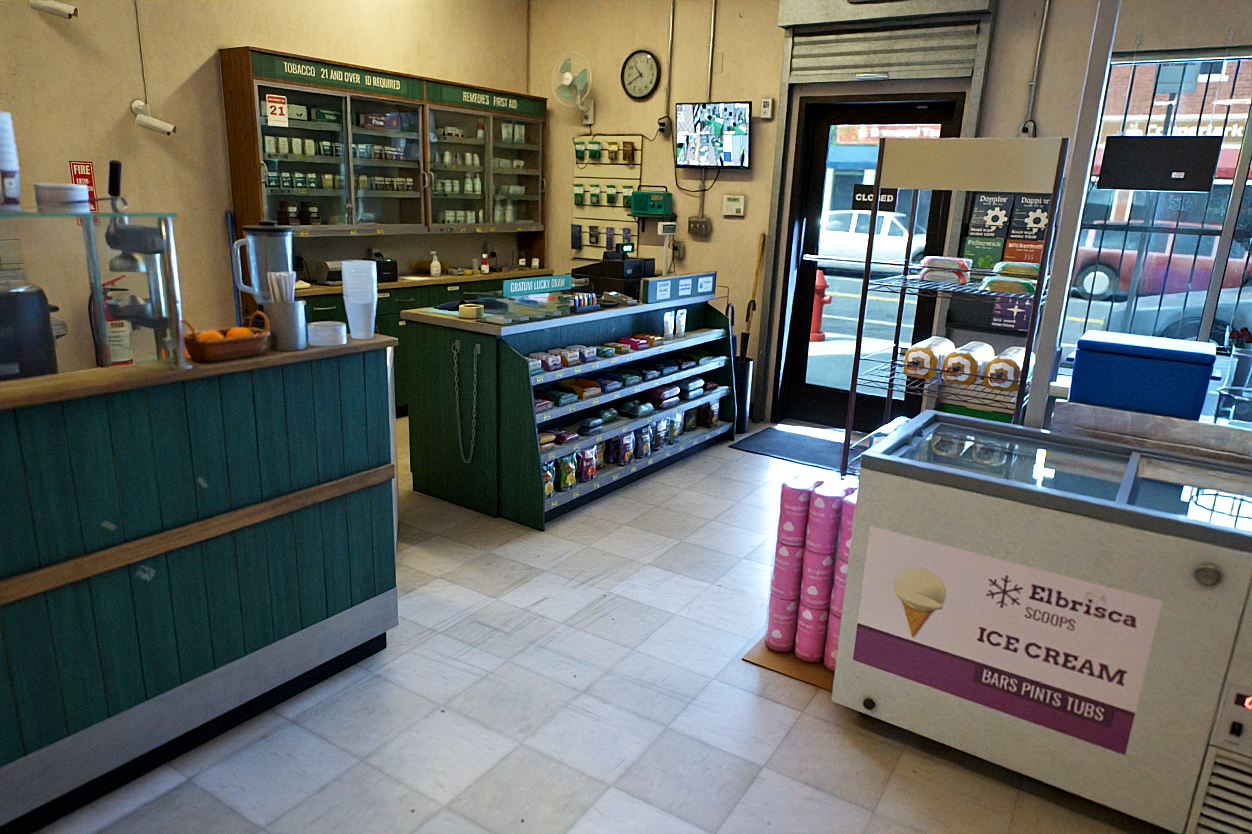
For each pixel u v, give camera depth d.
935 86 4.737
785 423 5.755
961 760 2.342
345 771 2.200
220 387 2.077
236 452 2.146
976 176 2.627
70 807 2.014
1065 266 2.466
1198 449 2.415
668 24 5.600
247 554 2.228
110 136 4.057
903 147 2.734
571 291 4.806
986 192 4.693
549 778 2.205
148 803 2.060
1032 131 4.502
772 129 5.335
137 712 2.054
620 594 3.224
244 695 2.301
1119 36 4.203
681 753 2.324
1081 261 15.562
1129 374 2.503
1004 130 4.583
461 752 2.291
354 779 2.172
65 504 1.830
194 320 4.569
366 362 2.436
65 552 1.849
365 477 2.493
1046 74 4.417
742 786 2.204
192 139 4.380
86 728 1.959
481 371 3.771
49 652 1.860
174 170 4.334
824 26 4.947
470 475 3.955
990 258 4.667
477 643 2.839
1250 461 2.350
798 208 5.383
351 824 2.020
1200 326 4.328
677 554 3.601
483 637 2.878
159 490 1.998
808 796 2.177
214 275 4.615
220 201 4.565
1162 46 4.113
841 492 2.667
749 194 5.515
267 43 4.617
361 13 5.067
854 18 4.722
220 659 2.220
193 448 2.049
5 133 1.777
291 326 2.184
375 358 2.460
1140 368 2.483
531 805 2.106
